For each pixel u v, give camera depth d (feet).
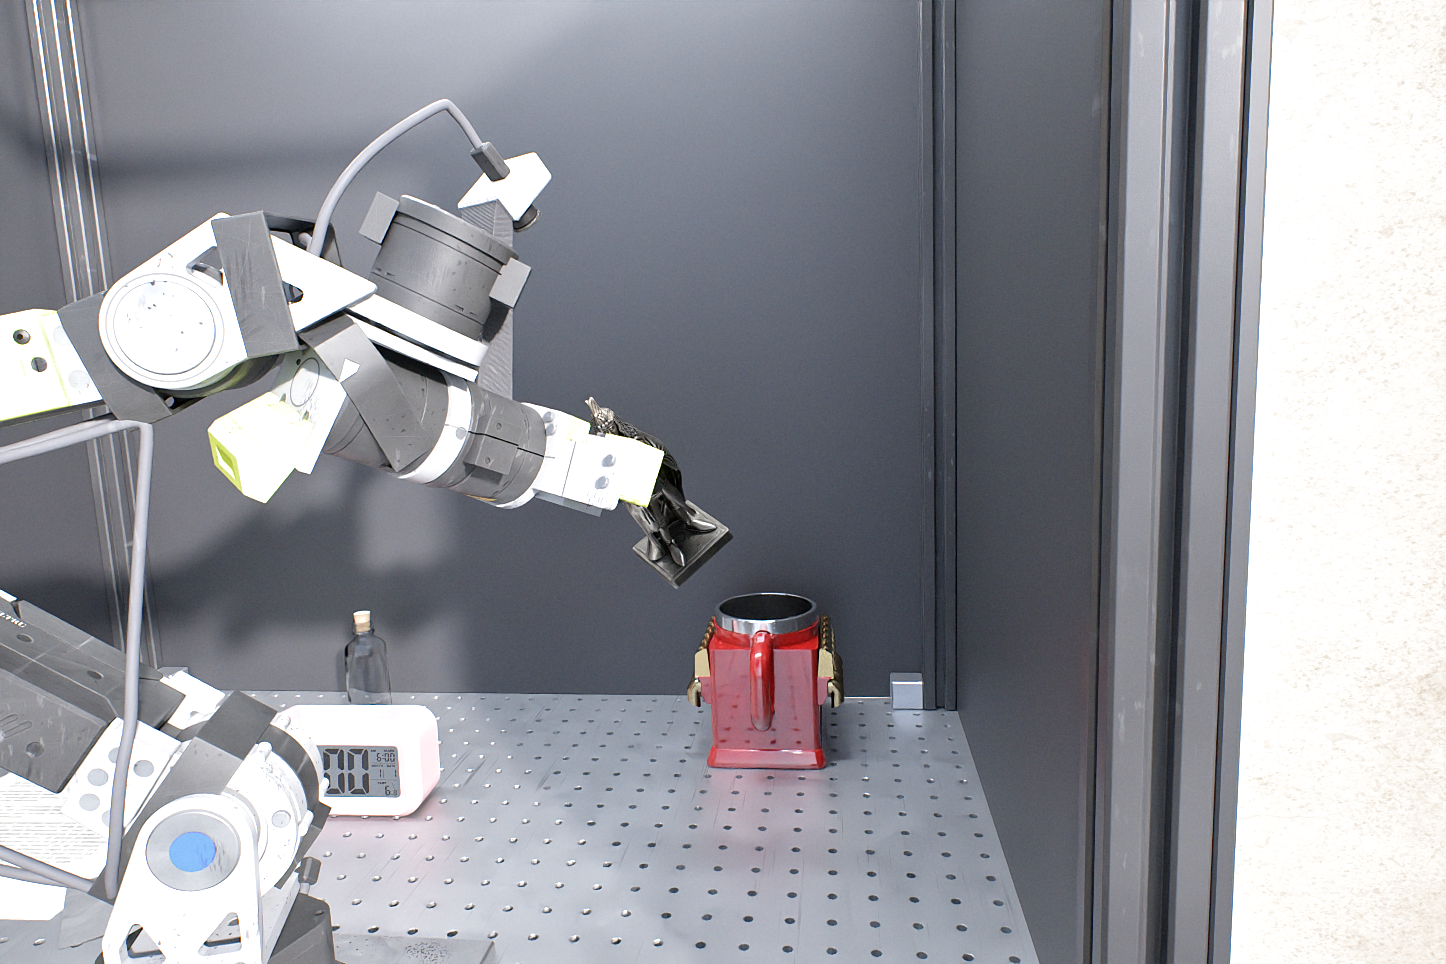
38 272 2.845
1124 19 0.760
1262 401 3.067
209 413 3.044
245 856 1.292
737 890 1.904
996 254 1.942
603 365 2.855
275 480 1.222
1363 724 3.177
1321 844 3.257
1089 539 0.894
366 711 2.297
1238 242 0.774
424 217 1.269
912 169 2.657
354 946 1.720
